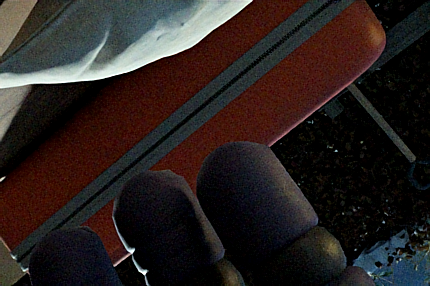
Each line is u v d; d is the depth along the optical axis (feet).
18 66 0.514
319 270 0.281
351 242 9.665
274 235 0.284
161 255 0.316
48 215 1.112
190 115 1.027
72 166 1.087
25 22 0.514
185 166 1.050
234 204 0.289
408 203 8.762
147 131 1.048
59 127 1.113
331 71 0.982
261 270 0.290
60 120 1.164
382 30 1.035
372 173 8.158
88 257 0.324
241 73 0.999
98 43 0.506
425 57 7.708
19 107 0.856
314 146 9.807
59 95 0.972
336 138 8.219
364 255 8.759
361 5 1.010
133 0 0.490
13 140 1.017
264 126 1.017
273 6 0.973
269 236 0.284
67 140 1.084
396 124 8.098
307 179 9.177
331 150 8.332
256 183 0.290
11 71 0.518
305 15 0.968
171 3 0.501
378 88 8.004
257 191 0.289
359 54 0.982
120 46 0.515
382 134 8.469
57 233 0.331
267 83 0.998
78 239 0.329
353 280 0.281
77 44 0.502
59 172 1.094
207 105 1.019
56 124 1.170
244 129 1.022
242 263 0.297
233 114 1.018
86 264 0.322
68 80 0.551
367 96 7.994
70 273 0.317
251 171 0.291
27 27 0.507
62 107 1.071
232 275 0.324
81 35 0.499
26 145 1.138
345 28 0.977
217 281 0.316
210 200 0.296
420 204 8.022
